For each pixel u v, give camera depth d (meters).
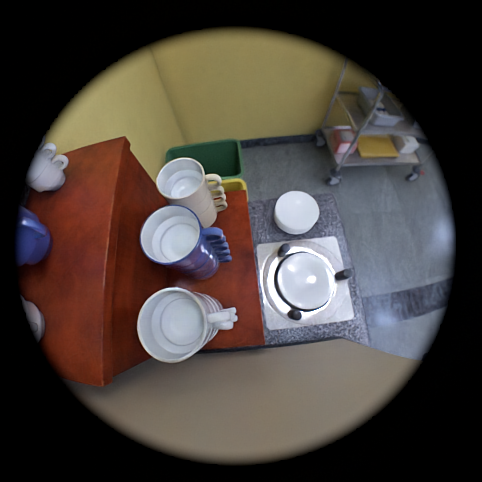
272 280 0.501
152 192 0.405
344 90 1.232
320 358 0.293
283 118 1.477
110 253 0.242
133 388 0.227
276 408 0.163
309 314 0.470
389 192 1.535
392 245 1.399
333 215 0.548
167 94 1.193
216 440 0.121
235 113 1.406
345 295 0.479
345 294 0.479
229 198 0.484
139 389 0.224
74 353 0.199
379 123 1.060
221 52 0.973
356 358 0.262
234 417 0.154
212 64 1.041
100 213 0.253
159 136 1.019
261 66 1.075
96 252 0.236
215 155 1.130
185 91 1.195
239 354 0.384
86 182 0.272
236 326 0.394
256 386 0.219
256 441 0.117
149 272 0.356
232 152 1.120
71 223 0.253
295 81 1.179
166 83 1.121
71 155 0.295
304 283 0.488
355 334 0.451
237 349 0.431
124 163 0.291
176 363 0.348
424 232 1.408
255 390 0.208
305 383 0.209
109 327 0.220
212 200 0.384
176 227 0.303
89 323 0.209
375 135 1.426
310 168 1.649
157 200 0.428
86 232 0.246
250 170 1.680
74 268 0.232
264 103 1.339
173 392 0.216
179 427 0.140
